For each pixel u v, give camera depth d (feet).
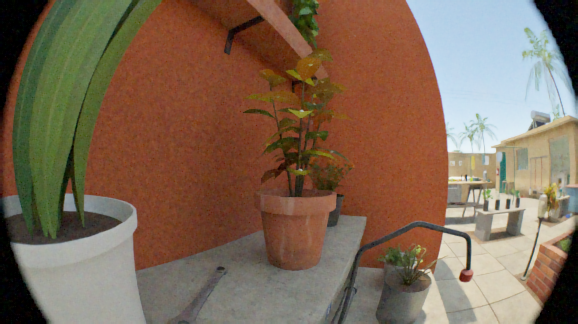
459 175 25.885
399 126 3.102
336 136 3.677
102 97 0.349
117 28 0.308
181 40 1.179
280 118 2.715
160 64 1.058
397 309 1.249
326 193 1.587
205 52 1.439
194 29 1.269
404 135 3.054
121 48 0.356
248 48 1.995
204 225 1.495
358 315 1.585
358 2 3.446
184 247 1.275
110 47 0.292
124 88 0.833
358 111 3.485
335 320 0.720
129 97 0.881
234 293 0.897
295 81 3.032
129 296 0.257
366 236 3.270
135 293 0.302
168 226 1.171
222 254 1.437
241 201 1.959
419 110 2.912
